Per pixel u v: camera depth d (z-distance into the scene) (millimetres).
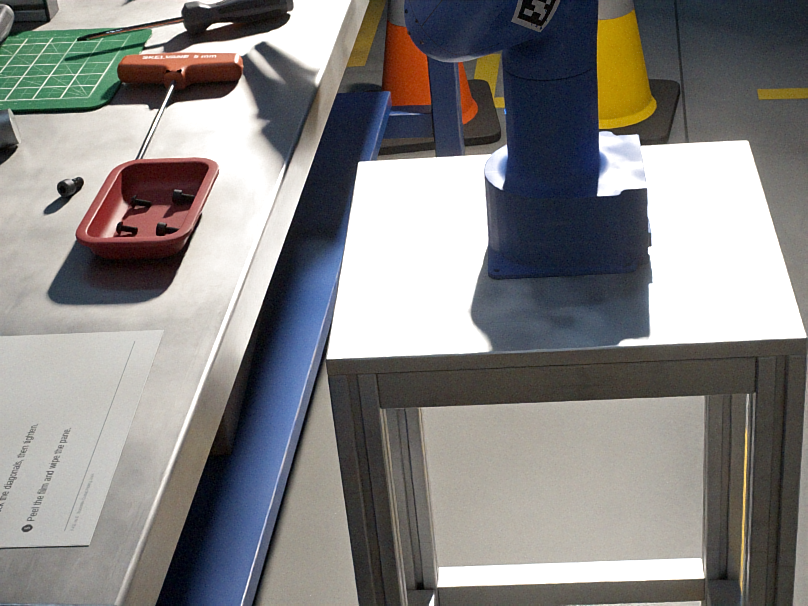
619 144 1413
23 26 1544
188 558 1802
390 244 1448
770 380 1284
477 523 2152
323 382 2472
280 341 2174
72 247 1152
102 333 1046
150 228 1158
